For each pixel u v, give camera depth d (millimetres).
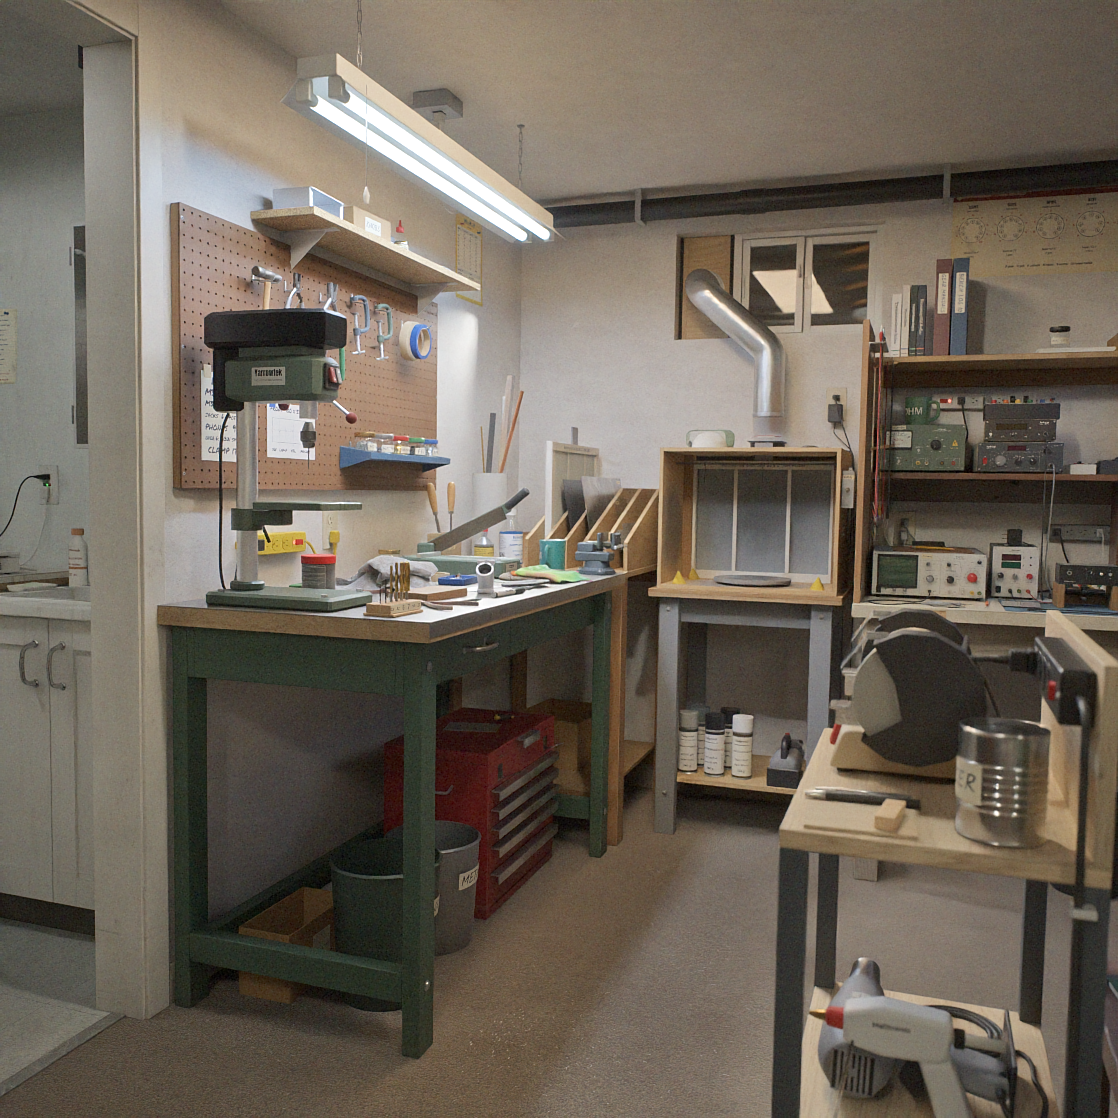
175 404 2159
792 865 952
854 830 942
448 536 3079
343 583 2563
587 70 2582
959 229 3434
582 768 3493
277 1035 2097
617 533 3083
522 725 2974
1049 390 3373
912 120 2889
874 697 1086
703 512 3608
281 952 2110
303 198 2375
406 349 2975
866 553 3198
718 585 3325
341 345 2118
